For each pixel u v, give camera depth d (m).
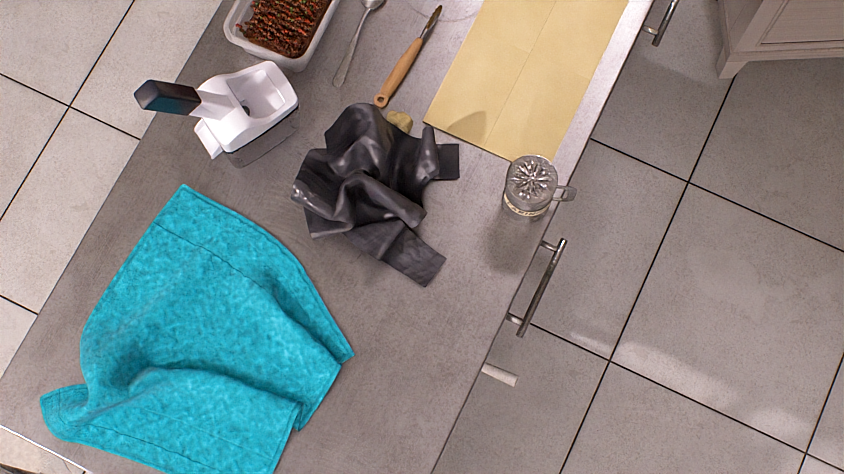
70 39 2.760
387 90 1.756
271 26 1.743
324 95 1.769
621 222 2.631
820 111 2.706
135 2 2.787
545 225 1.711
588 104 1.764
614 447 2.489
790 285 2.589
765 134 2.690
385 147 1.688
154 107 1.480
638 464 2.479
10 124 2.699
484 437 2.495
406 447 1.620
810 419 2.506
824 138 2.687
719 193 2.650
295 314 1.669
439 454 1.618
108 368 1.602
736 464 2.479
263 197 1.723
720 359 2.543
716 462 2.480
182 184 1.724
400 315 1.673
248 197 1.723
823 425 2.502
